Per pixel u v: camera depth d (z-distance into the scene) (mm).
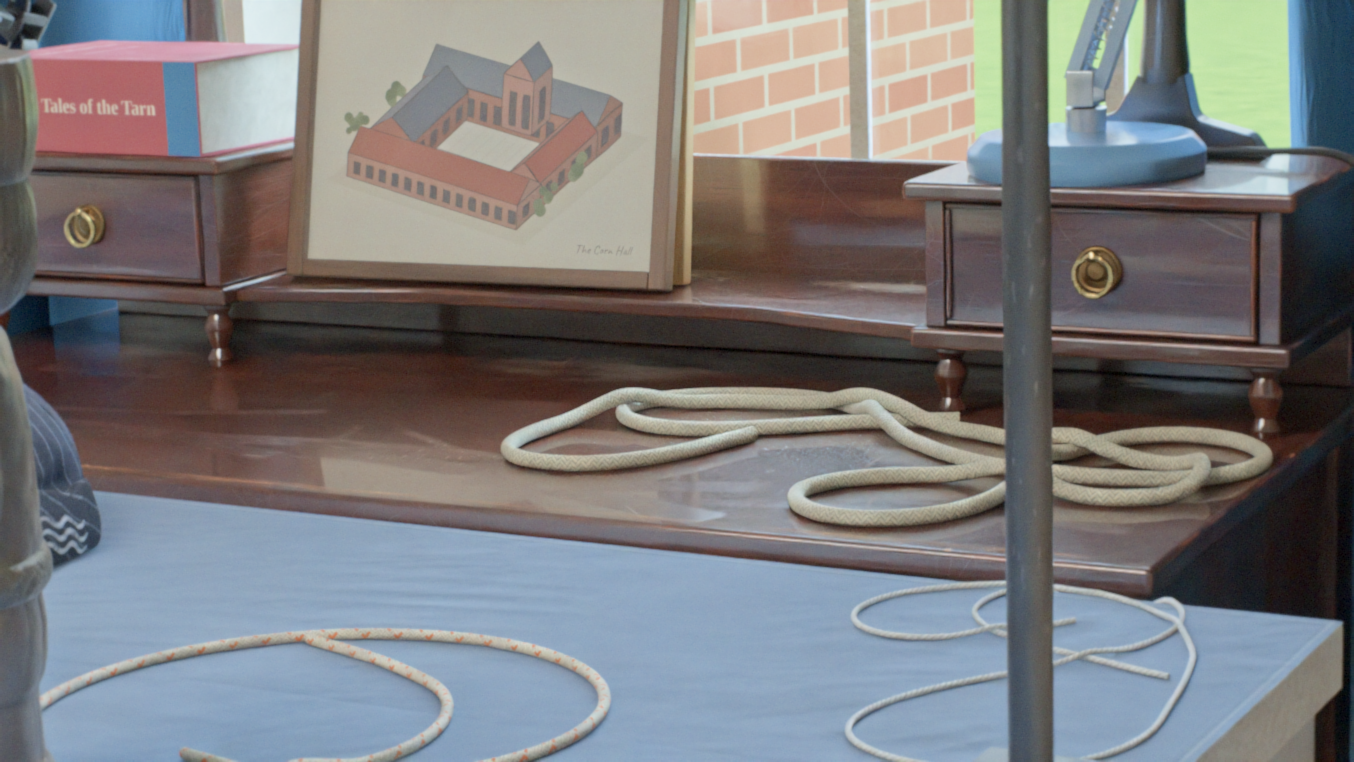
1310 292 1809
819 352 2083
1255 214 1744
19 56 1117
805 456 1770
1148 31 1897
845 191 2050
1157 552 1524
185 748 1229
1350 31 1933
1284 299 1756
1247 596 1748
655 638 1386
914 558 1550
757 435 1812
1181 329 1780
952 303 1844
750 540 1592
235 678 1344
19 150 1110
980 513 1618
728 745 1227
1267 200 1729
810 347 2085
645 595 1461
